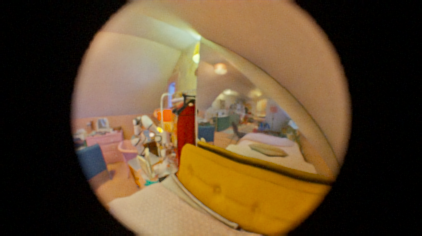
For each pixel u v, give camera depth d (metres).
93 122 1.183
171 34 0.986
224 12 0.126
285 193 0.232
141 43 0.967
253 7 0.071
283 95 0.332
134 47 0.945
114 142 1.371
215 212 0.380
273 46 0.140
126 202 0.261
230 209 0.333
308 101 0.203
